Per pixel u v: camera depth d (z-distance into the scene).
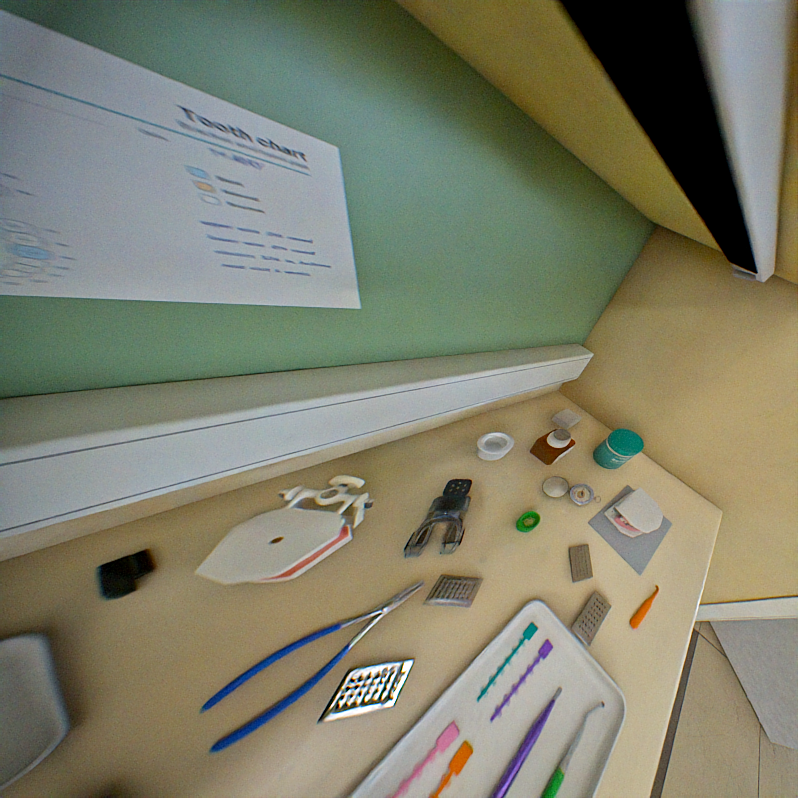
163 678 0.187
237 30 0.113
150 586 0.215
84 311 0.142
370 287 0.224
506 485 0.419
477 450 0.429
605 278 0.452
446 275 0.260
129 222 0.130
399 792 0.185
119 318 0.151
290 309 0.200
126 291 0.146
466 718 0.223
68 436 0.143
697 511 0.546
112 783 0.156
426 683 0.230
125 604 0.204
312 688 0.207
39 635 0.178
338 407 0.240
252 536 0.227
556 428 0.583
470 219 0.234
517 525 0.370
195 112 0.120
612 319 0.544
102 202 0.122
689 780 0.699
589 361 0.621
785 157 0.106
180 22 0.105
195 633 0.206
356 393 0.242
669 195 0.231
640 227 0.404
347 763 0.188
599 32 0.059
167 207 0.134
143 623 0.201
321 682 0.210
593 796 0.210
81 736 0.162
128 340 0.160
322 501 0.265
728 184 0.103
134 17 0.099
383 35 0.136
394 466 0.373
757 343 0.422
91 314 0.144
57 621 0.188
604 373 0.612
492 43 0.127
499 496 0.399
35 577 0.198
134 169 0.121
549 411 0.623
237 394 0.198
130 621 0.199
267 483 0.300
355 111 0.149
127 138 0.115
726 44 0.051
